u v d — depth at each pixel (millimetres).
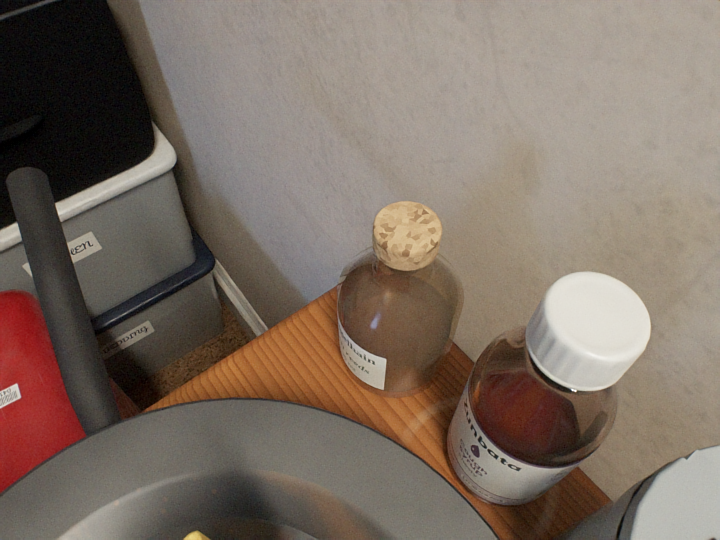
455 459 248
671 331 245
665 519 146
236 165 725
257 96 530
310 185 533
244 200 786
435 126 316
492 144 282
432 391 290
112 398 245
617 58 200
